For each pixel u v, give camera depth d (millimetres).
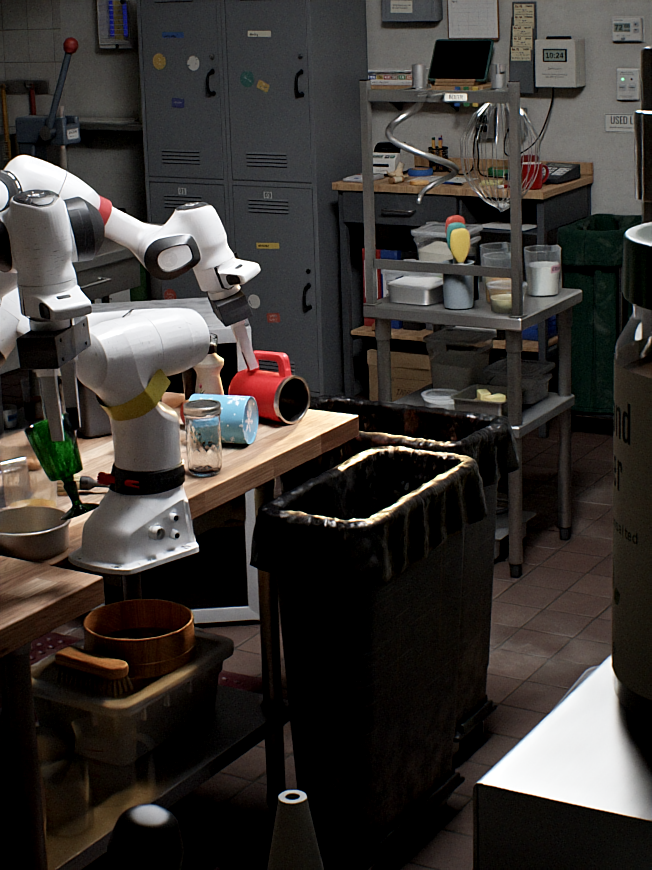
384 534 3227
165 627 3700
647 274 575
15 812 2966
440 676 3570
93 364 2707
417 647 3458
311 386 7118
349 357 6970
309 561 3251
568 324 5278
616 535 608
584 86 6716
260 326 7200
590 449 6390
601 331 6399
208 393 3614
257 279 7165
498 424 3878
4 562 2744
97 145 8059
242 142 7081
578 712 616
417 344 7058
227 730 3561
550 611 4841
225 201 7180
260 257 7137
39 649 4685
